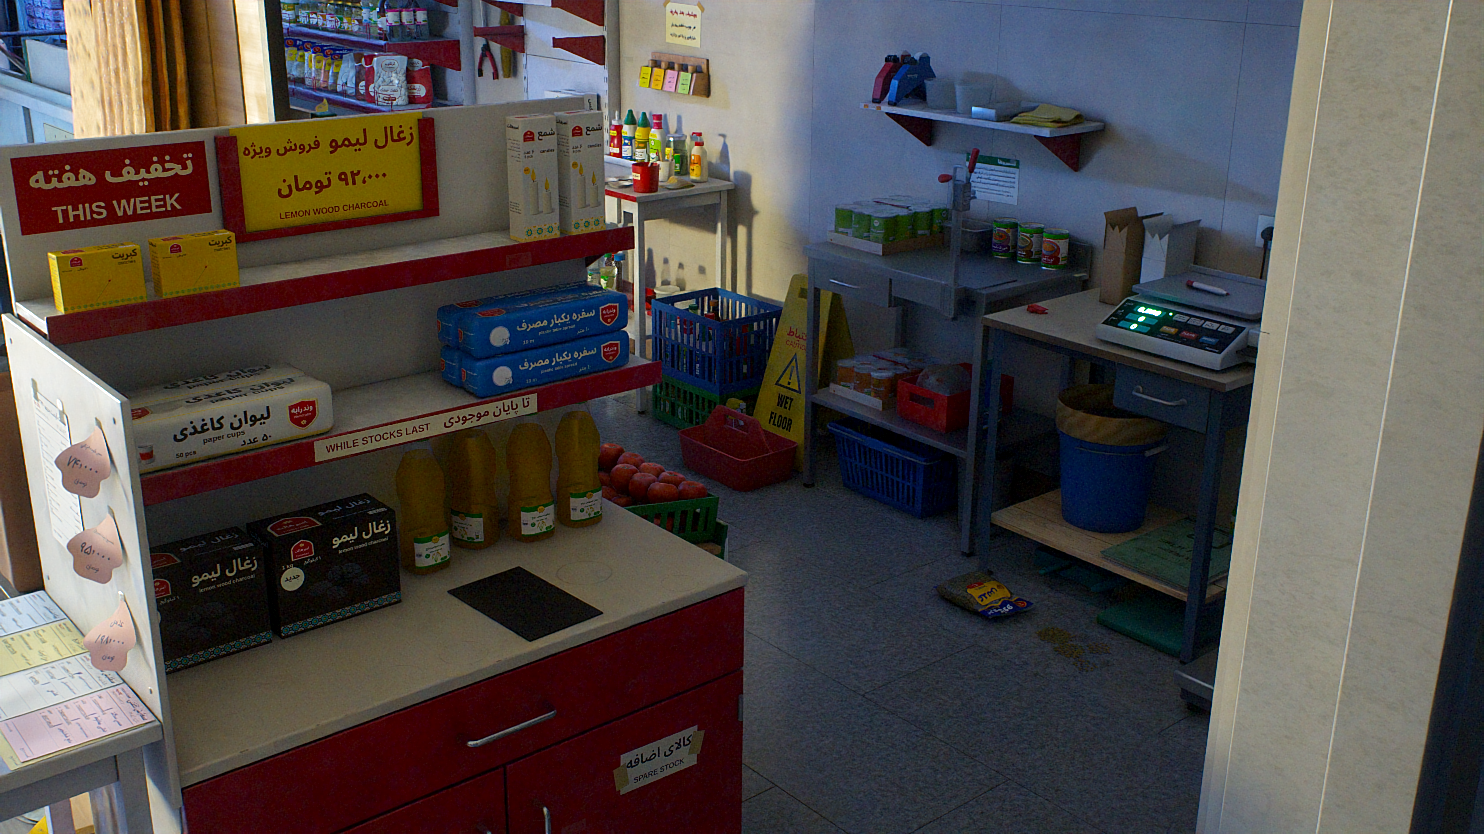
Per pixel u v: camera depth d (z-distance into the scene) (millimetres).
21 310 1913
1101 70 4145
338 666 2038
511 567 2344
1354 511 974
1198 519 3588
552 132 2264
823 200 5131
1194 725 3436
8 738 1706
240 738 1861
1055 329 3831
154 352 2064
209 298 1955
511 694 2089
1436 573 886
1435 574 886
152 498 1902
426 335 2337
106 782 1744
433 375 2334
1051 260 4269
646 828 2337
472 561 2364
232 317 2124
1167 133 4023
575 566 2350
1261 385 1051
